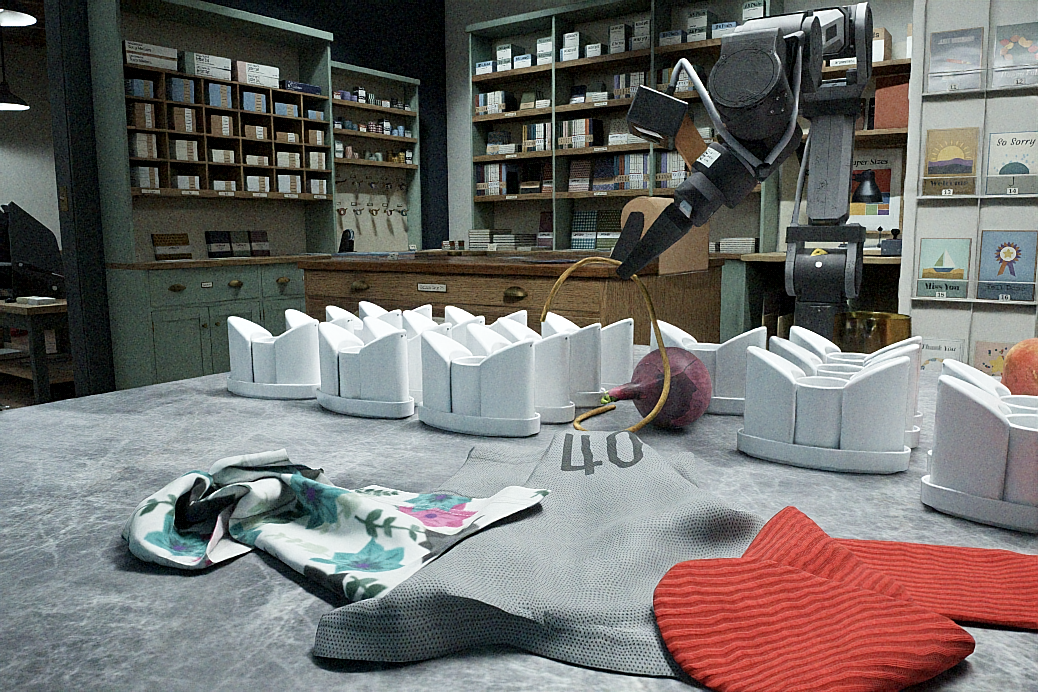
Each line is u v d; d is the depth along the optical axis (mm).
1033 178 1694
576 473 484
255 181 3902
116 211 3427
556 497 462
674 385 647
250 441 648
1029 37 1666
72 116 3371
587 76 4734
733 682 286
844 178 912
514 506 426
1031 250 1721
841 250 914
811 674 274
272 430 684
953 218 1817
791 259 931
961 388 453
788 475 545
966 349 1838
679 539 384
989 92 1736
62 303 4617
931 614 303
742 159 659
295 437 660
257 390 816
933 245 1843
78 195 3426
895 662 276
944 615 334
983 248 1778
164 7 3465
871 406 540
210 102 3652
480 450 576
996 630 326
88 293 3503
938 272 1838
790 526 383
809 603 320
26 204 8239
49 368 4984
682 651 300
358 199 4797
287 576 390
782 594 327
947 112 1793
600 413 740
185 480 437
